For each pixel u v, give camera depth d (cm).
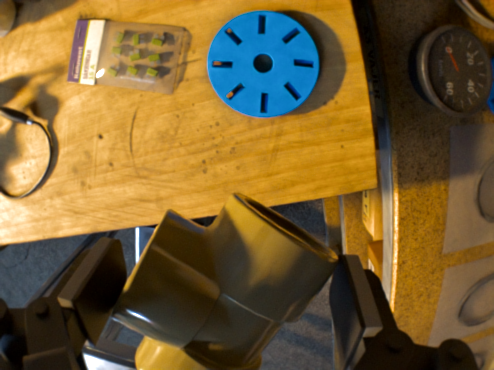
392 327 8.0
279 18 23.1
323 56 24.7
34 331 6.7
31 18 24.6
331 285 11.5
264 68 25.5
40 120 28.4
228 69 24.9
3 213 32.9
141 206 30.7
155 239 9.1
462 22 26.5
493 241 35.4
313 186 28.7
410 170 33.3
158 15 24.4
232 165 28.6
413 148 32.4
